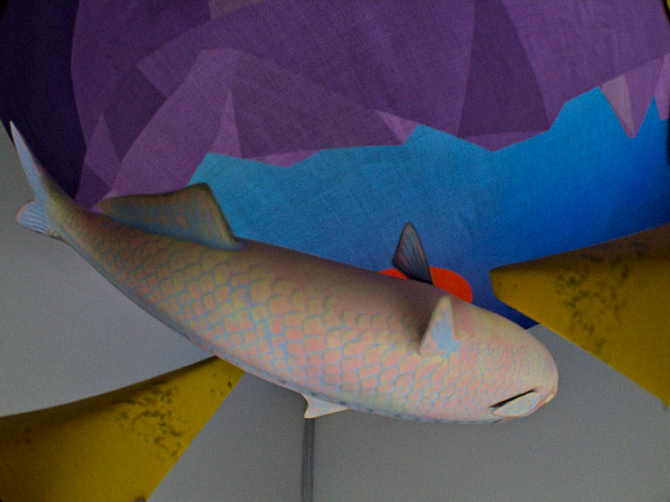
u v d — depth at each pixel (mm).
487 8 150
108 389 274
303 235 338
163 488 245
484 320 58
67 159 233
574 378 390
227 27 171
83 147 227
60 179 251
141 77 188
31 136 187
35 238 231
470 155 261
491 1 144
